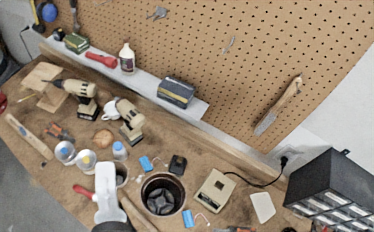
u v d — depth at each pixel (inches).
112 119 35.20
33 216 48.90
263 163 32.77
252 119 25.48
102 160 31.56
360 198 17.98
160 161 33.46
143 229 26.45
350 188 18.69
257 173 33.02
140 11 21.44
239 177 34.06
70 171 29.19
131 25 23.76
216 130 32.77
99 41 29.29
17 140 29.65
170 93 25.05
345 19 11.44
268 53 17.88
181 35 21.49
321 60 15.23
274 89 20.48
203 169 33.92
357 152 20.23
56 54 39.82
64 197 26.50
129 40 26.00
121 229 10.86
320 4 11.91
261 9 15.07
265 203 31.65
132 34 24.89
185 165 31.77
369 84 14.25
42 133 31.80
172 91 25.02
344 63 14.00
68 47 29.53
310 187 22.45
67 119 34.63
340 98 17.36
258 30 16.71
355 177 19.77
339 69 14.68
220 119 28.75
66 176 28.54
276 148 28.41
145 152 33.93
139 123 27.44
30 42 46.84
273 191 33.31
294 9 13.49
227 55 20.54
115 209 12.14
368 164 20.17
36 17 31.46
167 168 32.95
